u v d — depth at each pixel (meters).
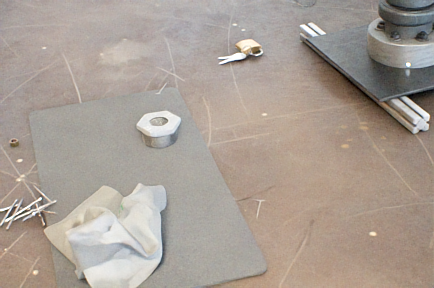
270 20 1.846
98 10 1.947
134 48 1.760
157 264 1.128
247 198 1.281
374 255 1.152
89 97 1.586
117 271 1.105
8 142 1.461
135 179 1.333
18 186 1.342
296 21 1.834
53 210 1.273
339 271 1.128
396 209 1.238
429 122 1.443
